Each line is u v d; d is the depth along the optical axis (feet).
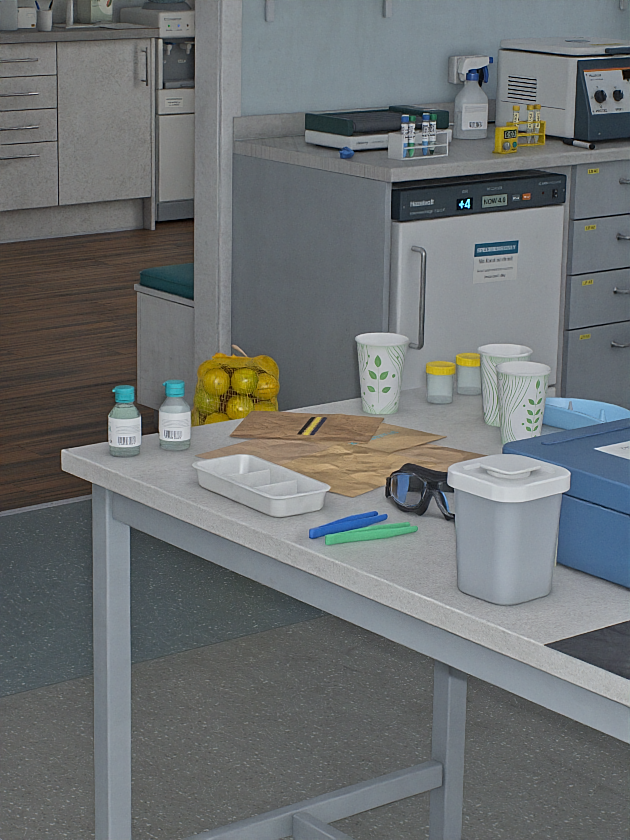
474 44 19.775
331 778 12.633
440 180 17.441
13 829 11.886
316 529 8.459
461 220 17.268
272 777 12.631
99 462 9.495
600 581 8.017
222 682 14.094
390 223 16.842
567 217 18.174
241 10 18.007
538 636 7.425
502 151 17.654
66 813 12.099
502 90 19.021
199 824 11.991
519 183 17.586
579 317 18.405
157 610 15.439
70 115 30.394
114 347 23.883
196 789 12.447
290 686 14.046
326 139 17.751
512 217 17.618
